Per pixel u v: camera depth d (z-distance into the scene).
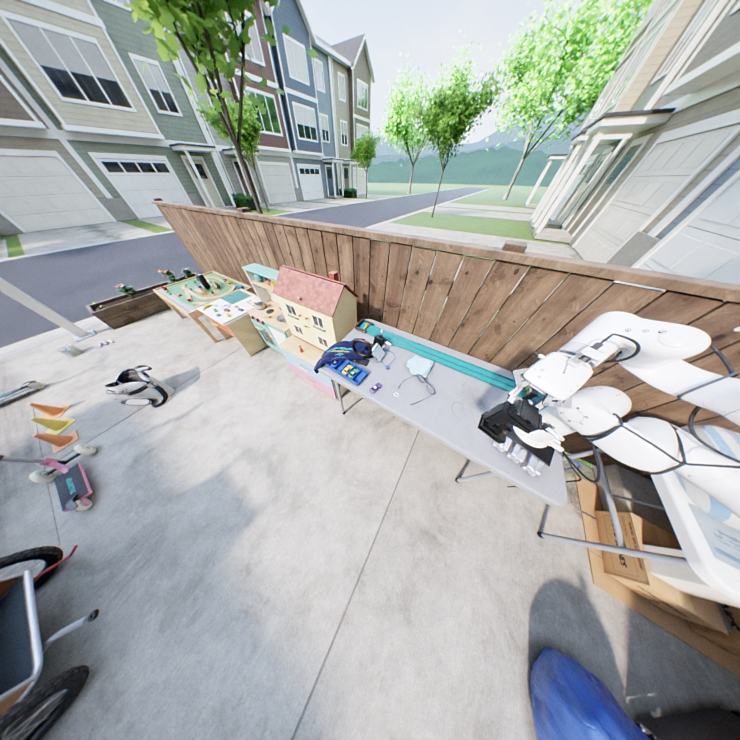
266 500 1.117
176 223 2.428
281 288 1.174
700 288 0.553
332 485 1.175
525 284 0.801
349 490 1.157
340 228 1.114
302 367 1.501
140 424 1.451
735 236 1.860
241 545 0.976
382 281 1.210
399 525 1.039
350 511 1.083
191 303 1.989
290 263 1.628
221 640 0.768
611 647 0.755
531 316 0.874
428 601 0.848
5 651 0.638
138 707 0.659
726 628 0.697
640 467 0.363
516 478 0.607
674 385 0.354
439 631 0.789
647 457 0.350
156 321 2.490
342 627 0.796
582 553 0.957
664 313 0.633
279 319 1.652
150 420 1.476
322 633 0.784
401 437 1.396
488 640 0.772
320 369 0.953
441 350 1.059
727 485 0.308
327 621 0.807
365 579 0.896
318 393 1.676
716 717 0.609
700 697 0.670
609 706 0.537
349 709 0.665
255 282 1.617
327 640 0.772
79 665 0.648
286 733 0.632
